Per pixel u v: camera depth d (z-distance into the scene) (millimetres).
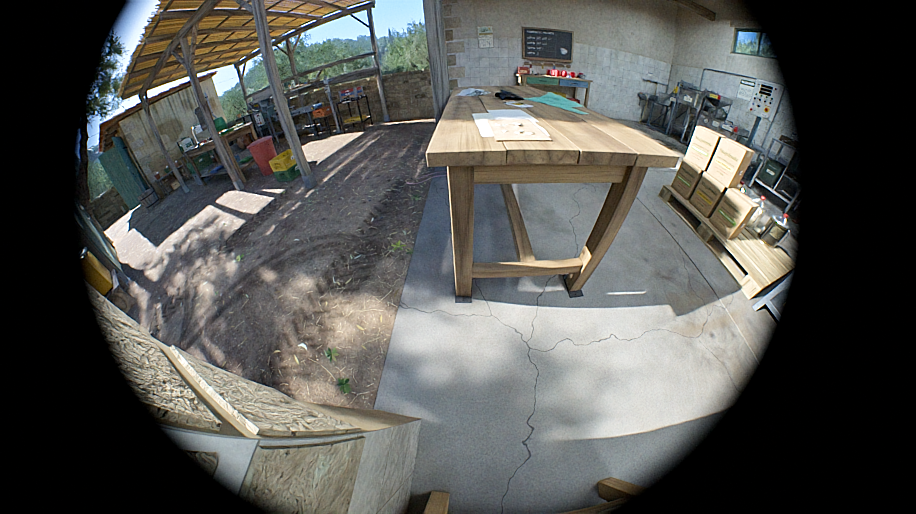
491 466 327
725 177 663
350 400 545
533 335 727
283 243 1359
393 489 191
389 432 253
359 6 3026
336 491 81
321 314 885
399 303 946
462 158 462
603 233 632
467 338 766
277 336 748
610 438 292
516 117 674
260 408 101
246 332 732
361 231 1432
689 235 905
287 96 4182
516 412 477
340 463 109
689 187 1002
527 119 635
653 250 918
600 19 2626
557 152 427
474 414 496
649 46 2593
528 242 929
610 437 295
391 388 598
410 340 777
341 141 3551
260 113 4006
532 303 859
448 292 977
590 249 714
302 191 2058
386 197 1785
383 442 221
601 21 2644
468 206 624
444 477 309
